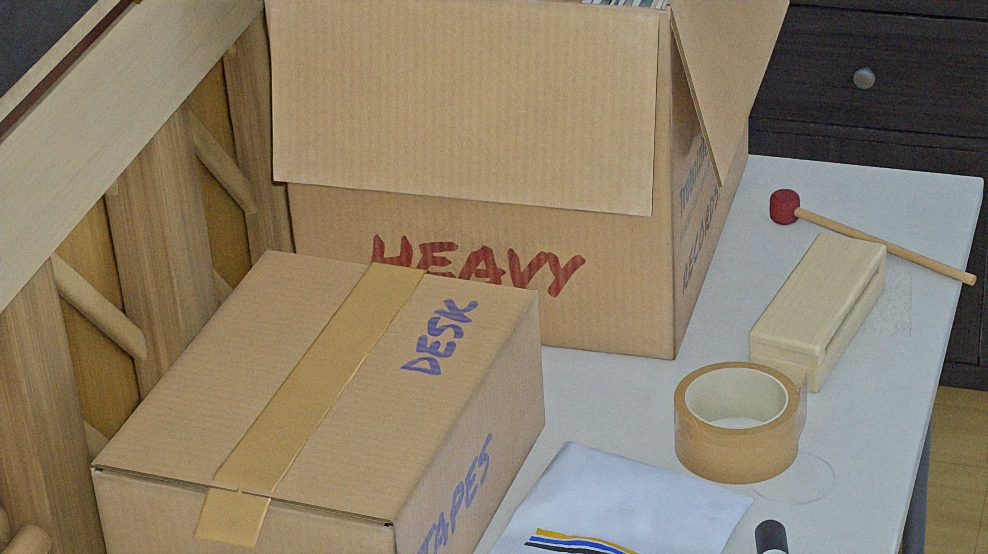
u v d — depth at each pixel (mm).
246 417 1610
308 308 1726
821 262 1896
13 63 1519
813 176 2110
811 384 1813
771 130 2922
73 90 1652
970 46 2775
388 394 1624
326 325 1703
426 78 1761
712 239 1983
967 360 3027
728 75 1817
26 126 1590
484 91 1751
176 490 1555
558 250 1837
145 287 1879
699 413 1782
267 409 1615
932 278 1952
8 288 1592
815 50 2842
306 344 1684
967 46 2776
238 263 2135
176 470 1562
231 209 2104
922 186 2084
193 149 1870
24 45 1531
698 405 1777
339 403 1618
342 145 1799
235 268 2130
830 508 1695
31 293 1626
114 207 1842
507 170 1765
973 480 2883
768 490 1717
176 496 1558
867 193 2079
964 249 1989
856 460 1742
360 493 1528
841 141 2902
